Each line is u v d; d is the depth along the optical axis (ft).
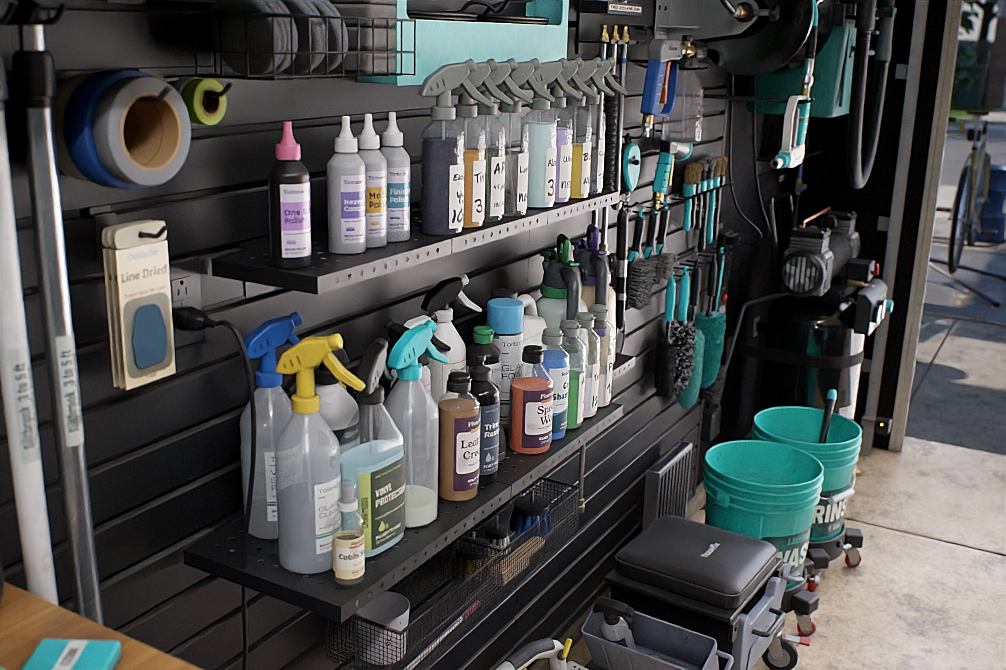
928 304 20.567
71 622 3.293
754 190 11.643
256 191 4.586
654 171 8.712
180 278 4.242
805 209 12.940
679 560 7.612
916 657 8.648
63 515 3.937
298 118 4.748
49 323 3.438
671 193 9.151
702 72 9.361
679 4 8.331
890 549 10.524
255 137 4.524
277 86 4.592
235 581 4.391
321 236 4.931
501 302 5.909
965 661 8.596
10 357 3.307
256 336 4.437
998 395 15.290
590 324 6.082
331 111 4.944
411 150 5.576
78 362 3.888
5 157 3.171
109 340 4.050
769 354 11.494
